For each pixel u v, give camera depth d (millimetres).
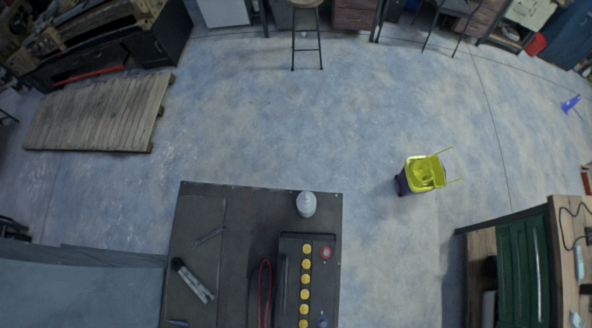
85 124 1850
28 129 1987
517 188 1472
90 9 1405
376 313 1299
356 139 1687
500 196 1466
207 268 782
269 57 2004
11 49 1404
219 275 776
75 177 1752
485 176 1529
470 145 1622
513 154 1571
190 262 791
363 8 1679
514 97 1765
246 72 1961
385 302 1317
